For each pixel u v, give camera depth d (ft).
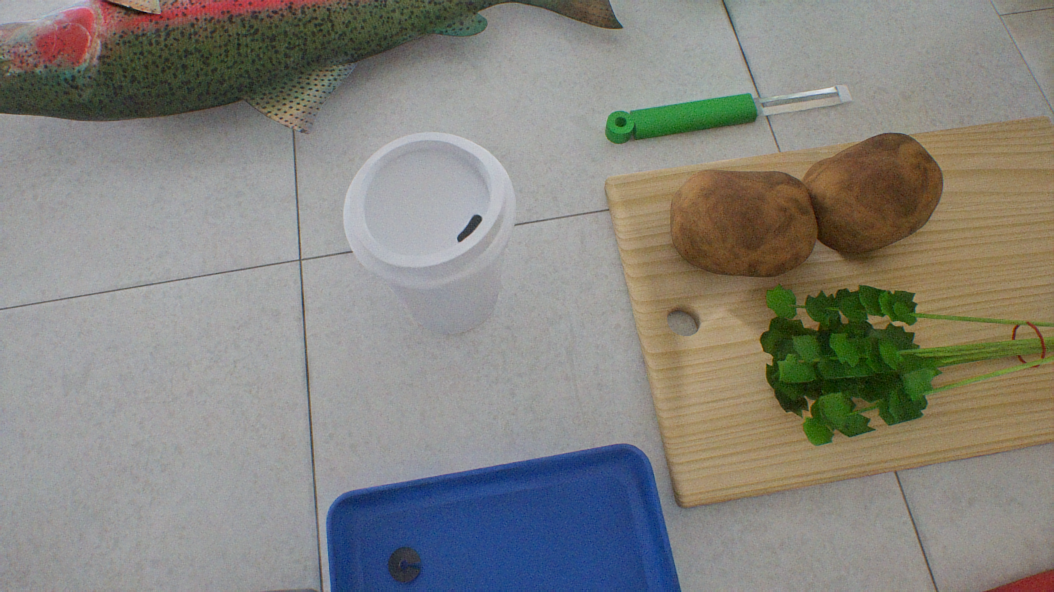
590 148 1.511
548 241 1.429
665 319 1.312
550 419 1.291
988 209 1.386
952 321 1.298
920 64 1.580
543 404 1.302
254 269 1.418
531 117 1.544
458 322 1.280
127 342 1.364
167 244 1.444
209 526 1.230
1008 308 1.305
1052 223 1.371
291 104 1.440
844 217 1.255
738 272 1.264
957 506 1.216
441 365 1.335
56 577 1.201
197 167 1.514
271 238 1.444
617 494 1.225
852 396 1.249
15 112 1.415
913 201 1.238
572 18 1.582
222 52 1.411
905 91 1.553
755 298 1.324
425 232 1.055
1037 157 1.429
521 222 1.446
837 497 1.227
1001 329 1.290
